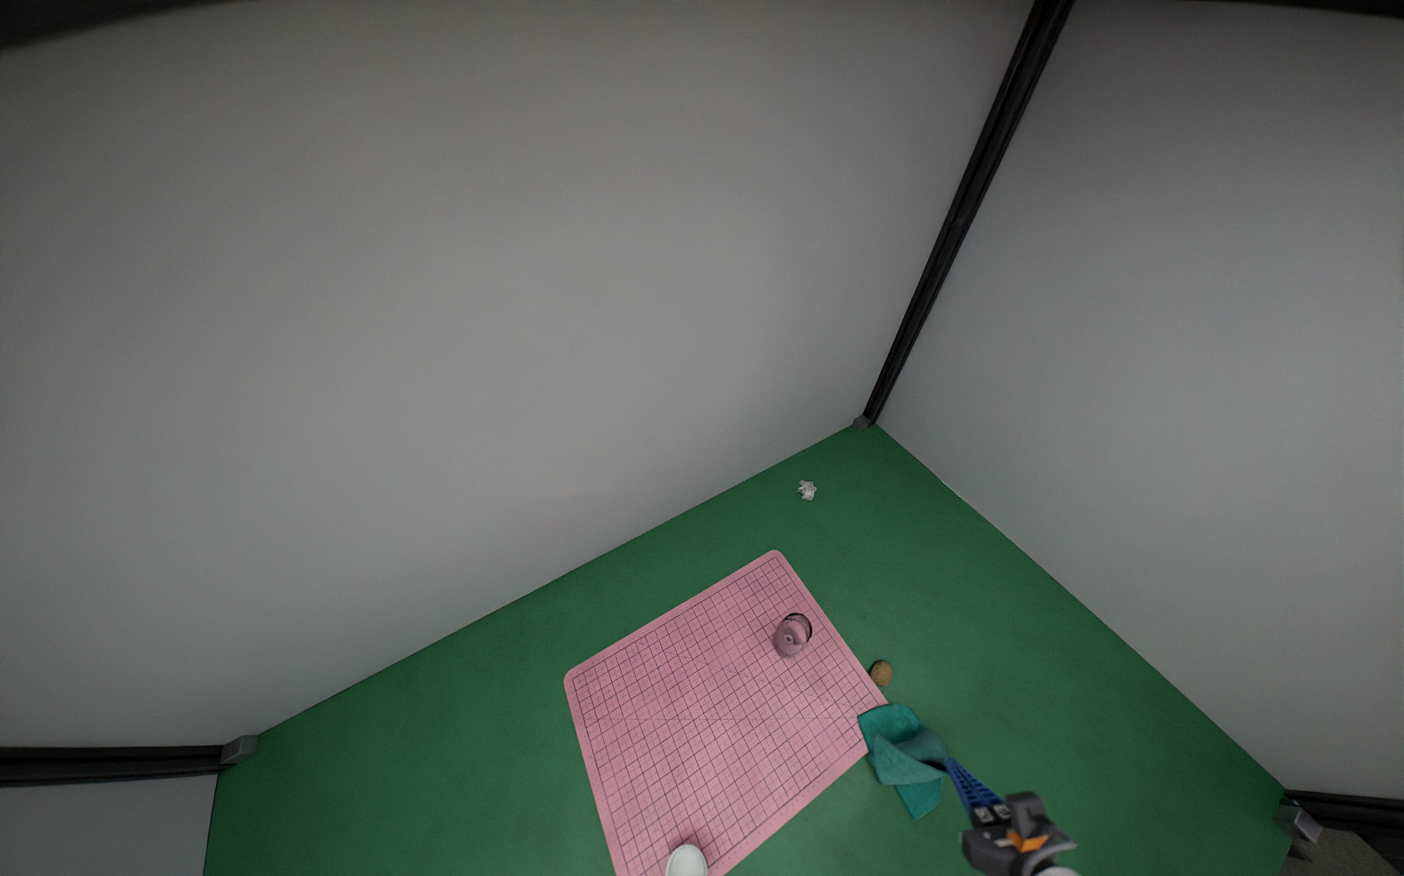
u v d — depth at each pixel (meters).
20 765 0.408
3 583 0.304
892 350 0.963
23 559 0.303
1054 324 0.652
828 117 0.444
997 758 0.660
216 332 0.289
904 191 0.598
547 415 0.542
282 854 0.580
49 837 0.420
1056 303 0.635
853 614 0.829
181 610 0.433
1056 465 0.755
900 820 0.612
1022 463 0.820
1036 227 0.612
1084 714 0.697
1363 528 0.430
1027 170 0.587
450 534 0.603
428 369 0.408
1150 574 0.680
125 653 0.425
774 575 0.887
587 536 0.833
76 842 0.442
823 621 0.819
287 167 0.251
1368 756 0.496
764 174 0.455
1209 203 0.438
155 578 0.389
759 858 0.587
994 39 0.478
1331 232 0.368
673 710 0.718
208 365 0.300
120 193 0.213
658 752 0.677
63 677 0.396
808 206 0.523
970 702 0.717
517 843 0.599
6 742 0.400
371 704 0.727
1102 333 0.596
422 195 0.305
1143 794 0.617
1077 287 0.599
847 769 0.658
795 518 0.987
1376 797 0.501
